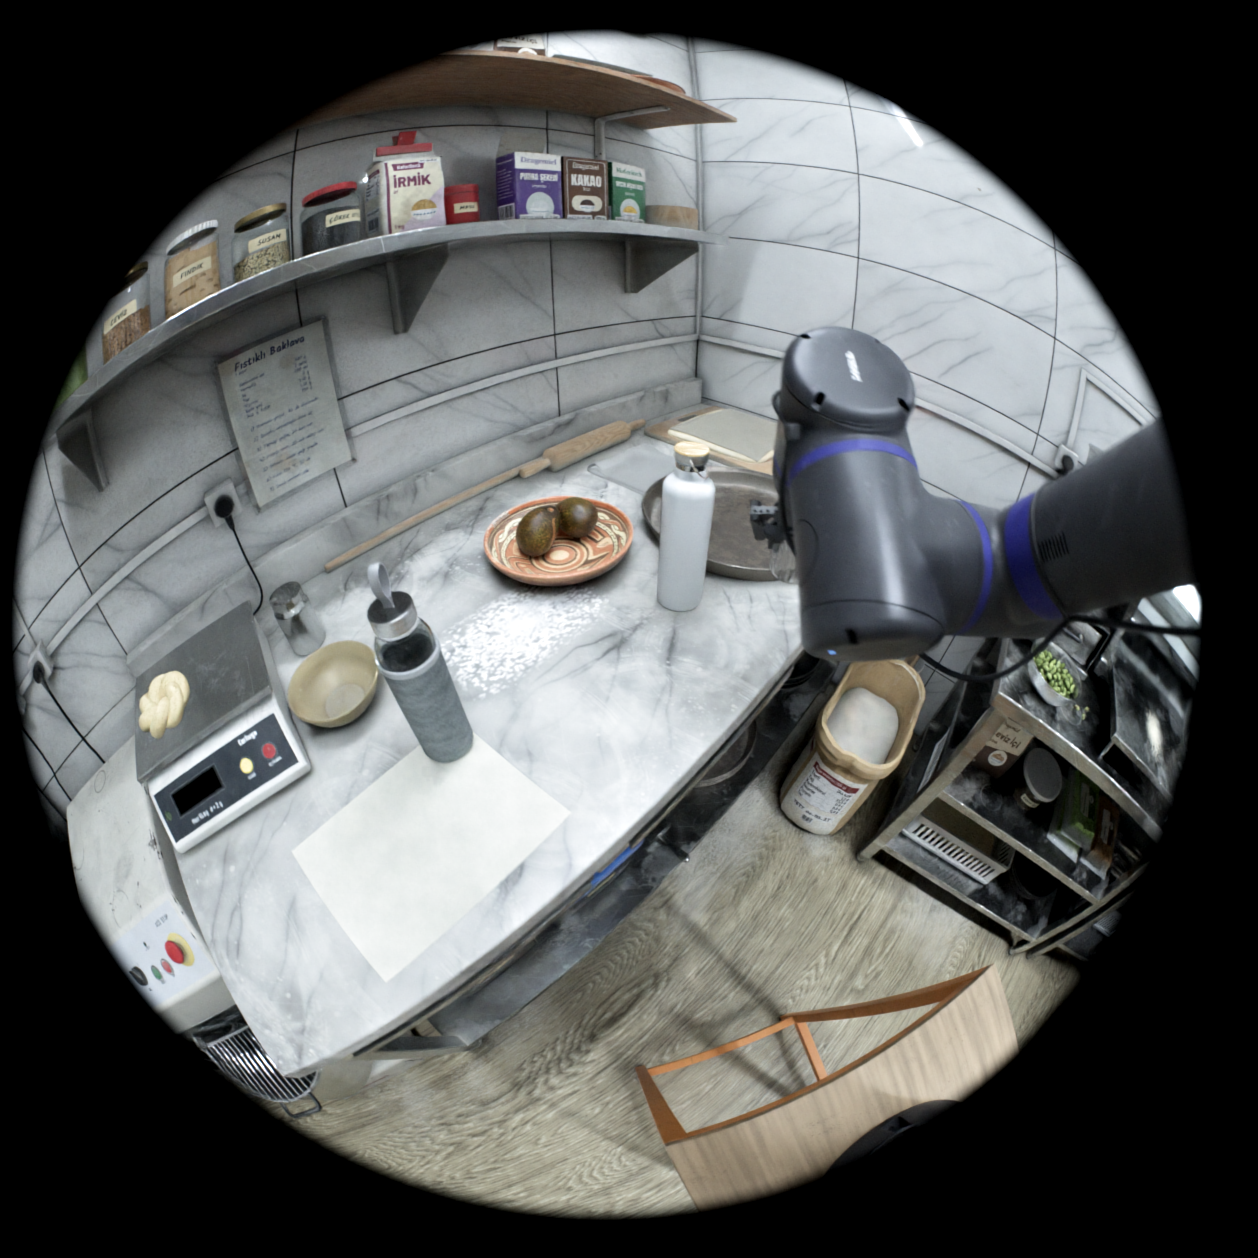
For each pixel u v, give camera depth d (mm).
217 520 637
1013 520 220
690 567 699
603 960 1089
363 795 525
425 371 856
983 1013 255
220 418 579
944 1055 232
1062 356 578
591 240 928
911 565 237
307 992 326
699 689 647
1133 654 556
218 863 420
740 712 619
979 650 1148
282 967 340
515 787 543
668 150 849
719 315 1301
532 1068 834
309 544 817
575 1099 760
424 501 982
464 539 926
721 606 768
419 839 488
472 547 904
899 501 246
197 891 379
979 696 1077
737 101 664
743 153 831
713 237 849
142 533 536
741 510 987
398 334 764
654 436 1274
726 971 1044
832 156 669
